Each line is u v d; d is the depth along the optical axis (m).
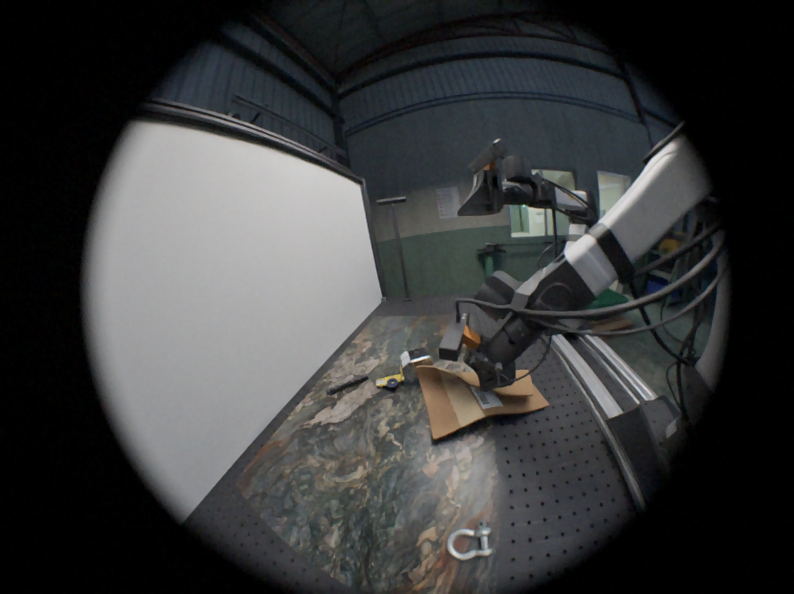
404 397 0.340
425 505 0.117
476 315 0.650
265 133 0.232
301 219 0.441
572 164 1.119
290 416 0.285
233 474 0.103
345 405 0.328
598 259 0.091
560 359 0.299
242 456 0.149
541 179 0.247
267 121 0.719
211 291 0.194
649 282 0.930
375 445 0.229
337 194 0.618
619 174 0.827
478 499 0.110
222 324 0.212
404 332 0.629
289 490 0.120
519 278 1.925
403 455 0.206
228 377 0.200
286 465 0.165
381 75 1.218
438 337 0.557
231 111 0.393
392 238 2.218
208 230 0.179
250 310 0.282
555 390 0.238
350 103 1.572
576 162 1.082
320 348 0.497
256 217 0.291
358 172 1.961
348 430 0.262
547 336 0.377
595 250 0.092
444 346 0.219
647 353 0.477
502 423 0.223
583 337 0.310
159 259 0.090
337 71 1.157
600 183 1.651
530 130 1.142
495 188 0.277
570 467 0.093
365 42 0.757
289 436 0.231
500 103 1.093
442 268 2.187
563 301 0.125
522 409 0.222
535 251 1.734
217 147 0.143
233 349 0.227
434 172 1.738
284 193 0.364
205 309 0.179
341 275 0.650
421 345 0.531
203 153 0.119
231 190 0.211
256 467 0.139
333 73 1.153
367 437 0.246
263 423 0.239
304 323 0.446
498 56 0.720
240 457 0.145
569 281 0.119
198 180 0.132
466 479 0.146
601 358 0.229
